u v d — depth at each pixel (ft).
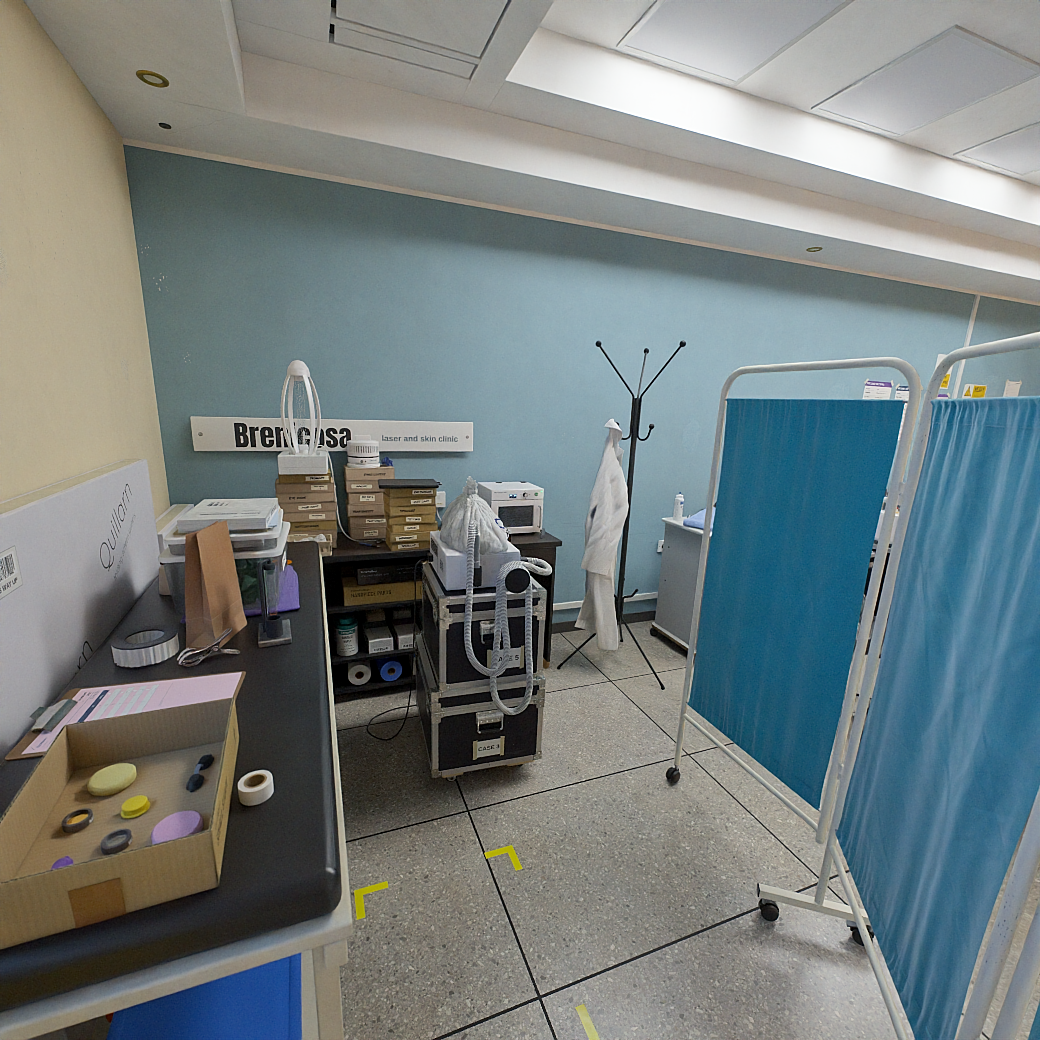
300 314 8.185
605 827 6.181
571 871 5.582
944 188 9.509
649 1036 4.143
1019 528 2.745
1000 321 14.202
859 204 9.873
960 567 3.279
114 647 3.795
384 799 6.487
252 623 4.639
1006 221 10.513
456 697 6.343
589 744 7.682
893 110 7.943
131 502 5.527
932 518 3.627
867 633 4.424
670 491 11.584
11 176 4.179
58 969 1.892
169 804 2.559
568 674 9.652
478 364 9.376
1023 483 2.759
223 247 7.627
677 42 6.639
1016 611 2.680
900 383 13.383
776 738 5.414
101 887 1.967
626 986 4.495
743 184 8.896
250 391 8.191
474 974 4.545
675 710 8.627
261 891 2.154
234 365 8.030
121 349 6.435
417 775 6.921
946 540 3.417
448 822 6.170
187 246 7.473
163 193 7.238
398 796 6.544
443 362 9.147
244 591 4.822
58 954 1.900
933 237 10.749
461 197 8.564
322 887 2.216
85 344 5.391
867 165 8.774
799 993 4.489
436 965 4.606
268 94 6.312
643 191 8.291
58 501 3.946
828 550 4.721
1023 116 8.027
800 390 12.236
